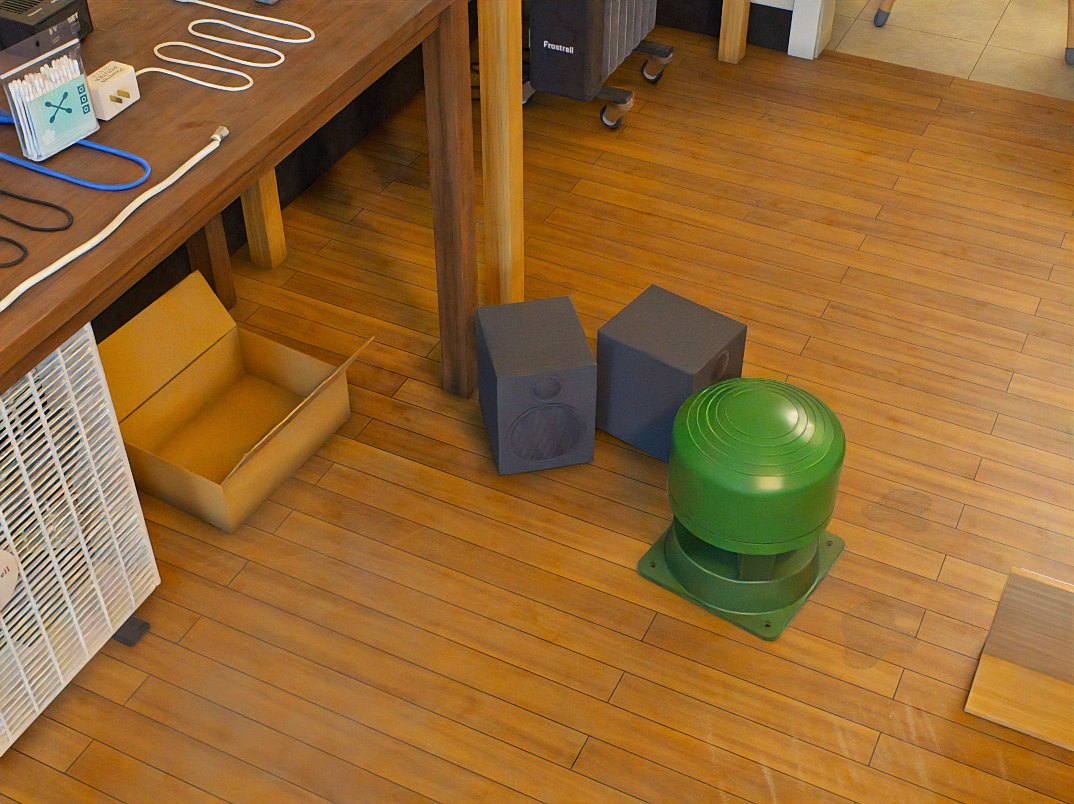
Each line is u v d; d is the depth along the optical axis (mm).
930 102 2995
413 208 2699
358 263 2563
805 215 2674
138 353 2128
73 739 1786
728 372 2116
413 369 2335
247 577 1990
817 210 2686
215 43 1630
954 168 2796
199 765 1756
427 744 1777
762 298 2477
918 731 1788
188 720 1807
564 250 2591
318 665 1872
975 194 2725
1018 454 2173
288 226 2655
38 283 1279
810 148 2857
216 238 2357
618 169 2801
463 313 2160
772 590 1905
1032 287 2497
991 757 1759
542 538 2044
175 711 1818
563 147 2865
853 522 2065
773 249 2590
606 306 2462
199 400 2241
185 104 1524
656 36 3231
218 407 2261
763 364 2340
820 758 1759
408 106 2995
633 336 2079
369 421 2238
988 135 2891
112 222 1341
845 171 2790
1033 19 3282
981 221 2655
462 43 1884
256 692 1839
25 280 1282
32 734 1792
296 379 2260
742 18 3054
